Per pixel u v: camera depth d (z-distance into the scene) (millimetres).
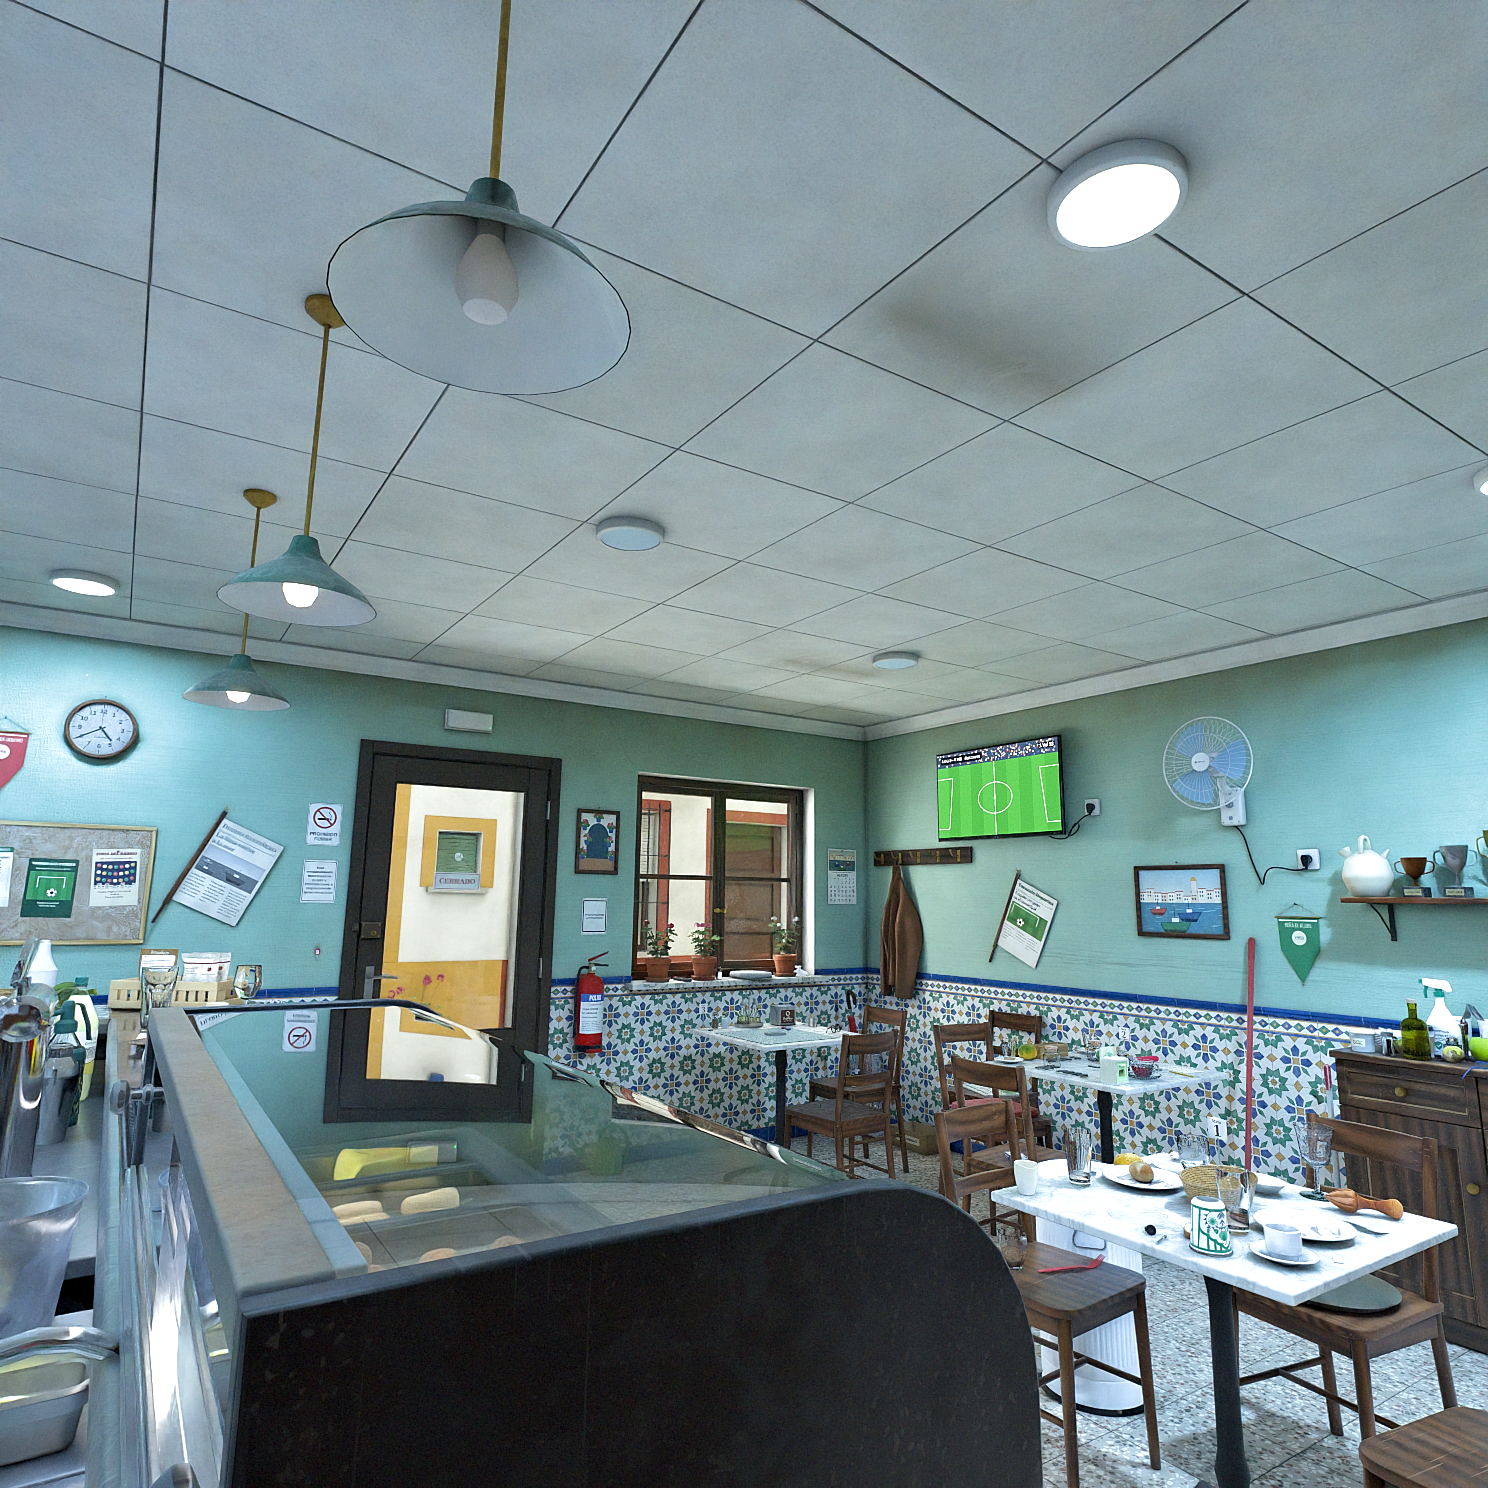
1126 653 4469
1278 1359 2982
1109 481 2656
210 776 4263
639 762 5488
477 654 4645
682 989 5435
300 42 1320
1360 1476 2374
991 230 1672
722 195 1597
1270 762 4164
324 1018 989
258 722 4403
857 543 3141
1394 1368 2934
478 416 2342
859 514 2906
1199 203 1601
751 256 1747
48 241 1732
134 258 1775
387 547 3236
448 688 4925
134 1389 556
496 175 923
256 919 4284
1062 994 4935
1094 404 2249
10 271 1817
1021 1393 449
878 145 1487
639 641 4372
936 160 1516
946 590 3602
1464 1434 1753
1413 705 3721
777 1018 5155
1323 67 1339
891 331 1971
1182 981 4394
